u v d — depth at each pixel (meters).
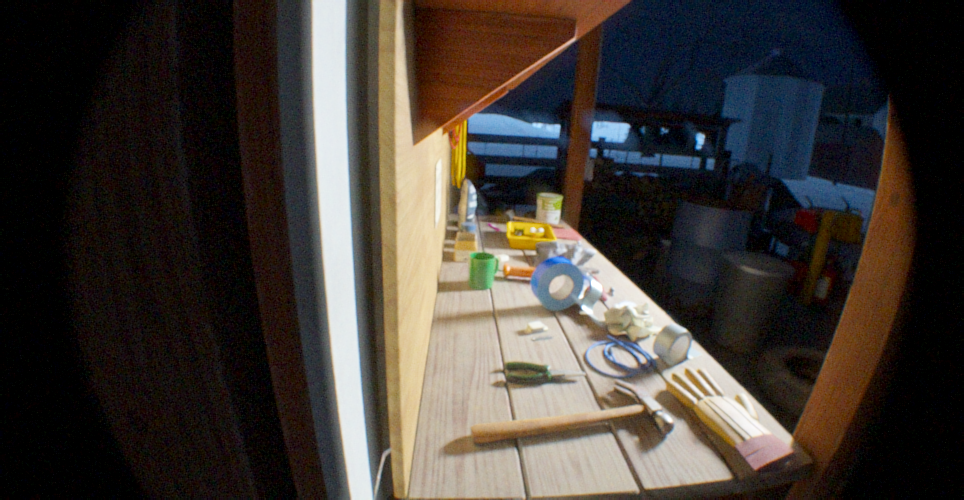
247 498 0.291
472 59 0.409
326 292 0.237
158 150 0.203
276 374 0.254
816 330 2.710
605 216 3.990
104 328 0.235
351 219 0.354
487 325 0.909
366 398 0.434
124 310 0.232
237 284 0.273
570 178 2.035
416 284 0.526
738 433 0.557
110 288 0.226
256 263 0.229
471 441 0.563
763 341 2.377
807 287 3.151
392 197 0.340
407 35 0.352
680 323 2.774
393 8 0.293
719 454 0.554
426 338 0.748
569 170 2.024
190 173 0.214
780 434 0.580
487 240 1.620
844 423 0.478
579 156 2.002
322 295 0.237
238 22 0.186
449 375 0.716
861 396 0.456
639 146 5.665
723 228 2.646
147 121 0.197
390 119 0.320
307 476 0.285
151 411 0.259
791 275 2.187
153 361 0.245
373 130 0.409
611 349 0.822
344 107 0.256
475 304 1.015
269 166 0.211
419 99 0.418
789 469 0.507
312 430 0.270
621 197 4.485
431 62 0.407
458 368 0.739
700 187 5.697
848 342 0.493
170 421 0.262
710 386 0.681
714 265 2.733
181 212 0.215
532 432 0.570
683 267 2.878
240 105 0.200
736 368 2.212
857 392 0.464
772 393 1.871
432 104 0.421
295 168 0.213
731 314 2.384
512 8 0.379
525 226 1.746
